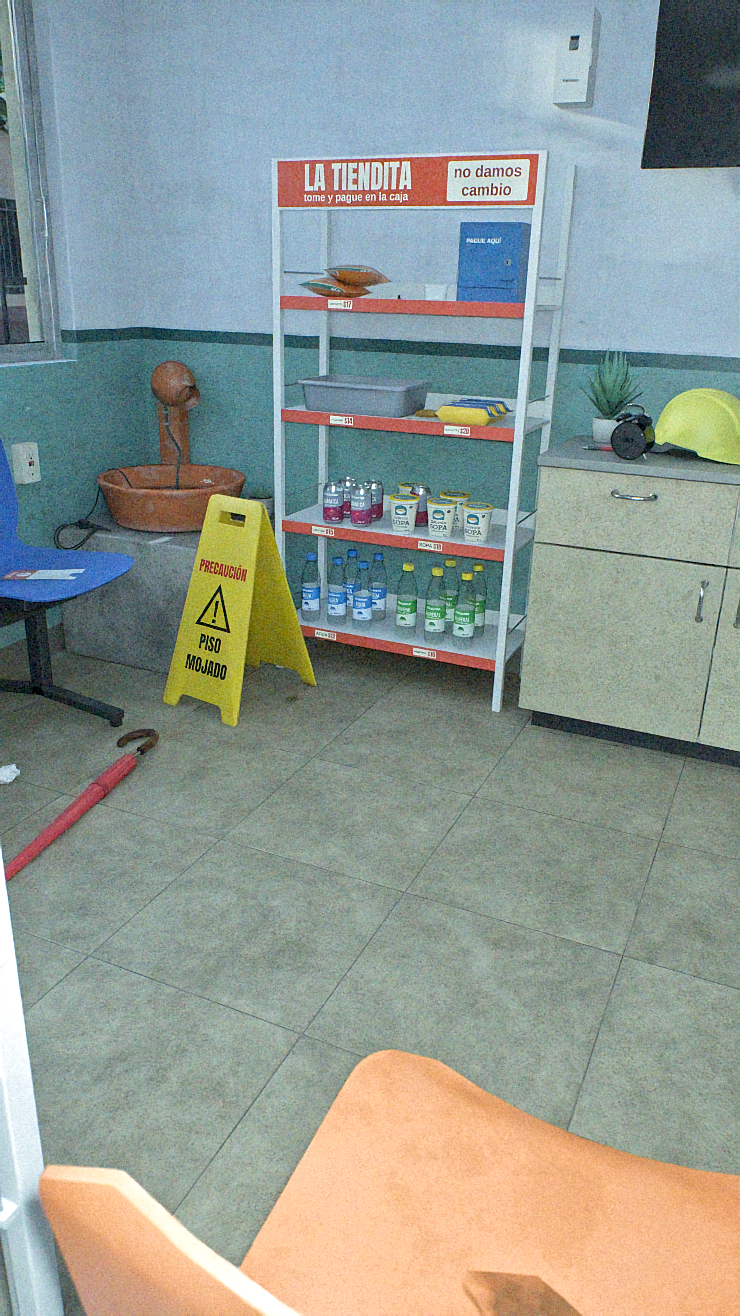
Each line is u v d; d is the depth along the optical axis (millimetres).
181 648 2853
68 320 3063
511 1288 783
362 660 3269
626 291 2667
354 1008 1694
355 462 3186
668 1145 1439
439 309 2572
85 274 3062
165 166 3125
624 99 2516
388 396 2768
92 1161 1387
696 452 2437
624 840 2237
